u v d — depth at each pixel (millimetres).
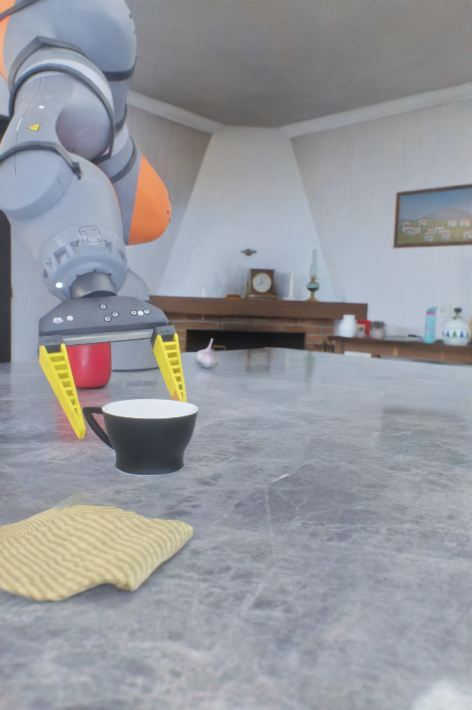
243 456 569
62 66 727
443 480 514
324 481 499
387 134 4138
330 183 4494
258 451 591
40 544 340
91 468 511
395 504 447
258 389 1011
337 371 1330
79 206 629
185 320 4403
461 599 304
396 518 418
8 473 488
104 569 297
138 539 326
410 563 345
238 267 4519
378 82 3716
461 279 3812
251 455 574
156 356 611
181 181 4525
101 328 586
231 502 438
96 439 615
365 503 447
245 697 223
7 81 816
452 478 522
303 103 4163
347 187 4389
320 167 4552
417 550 364
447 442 662
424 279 3992
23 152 618
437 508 442
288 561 341
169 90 4002
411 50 3239
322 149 4532
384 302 4216
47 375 550
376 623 278
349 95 3968
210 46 3288
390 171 4135
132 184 1128
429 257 3960
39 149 617
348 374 1280
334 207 4478
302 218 4621
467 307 3793
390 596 305
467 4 2731
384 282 4208
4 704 214
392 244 4150
